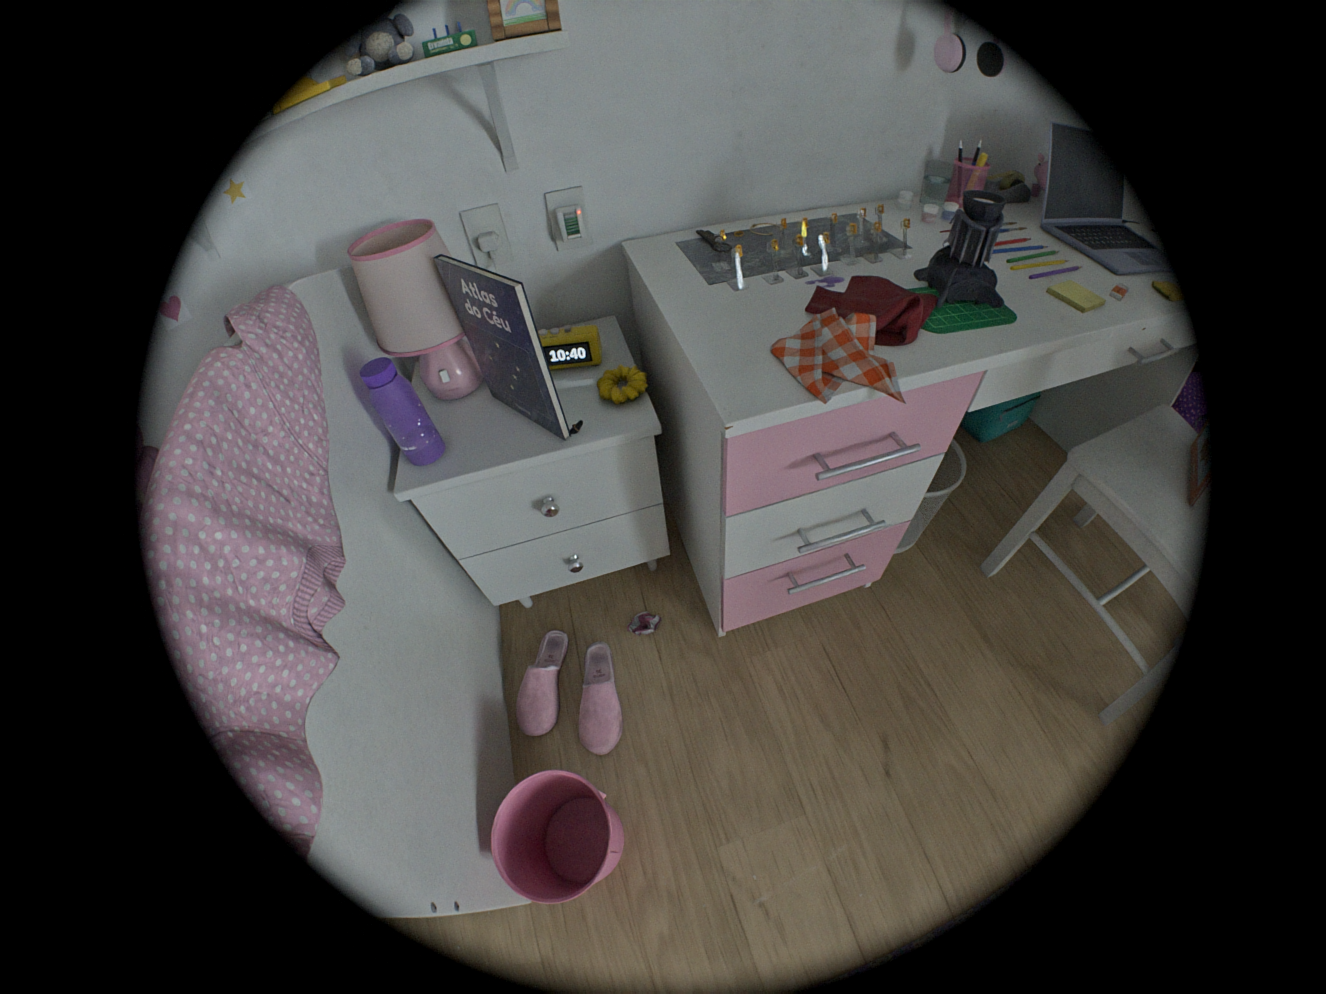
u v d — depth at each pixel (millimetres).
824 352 623
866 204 1025
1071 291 712
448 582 925
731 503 701
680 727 999
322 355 647
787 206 1016
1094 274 775
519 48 537
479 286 645
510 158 797
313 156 688
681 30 723
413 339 746
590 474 856
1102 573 1139
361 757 487
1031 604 1109
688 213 969
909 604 1146
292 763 333
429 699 700
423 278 705
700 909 768
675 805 896
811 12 741
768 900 769
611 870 800
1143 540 749
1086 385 1292
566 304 1036
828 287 765
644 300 899
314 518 513
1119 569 1139
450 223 847
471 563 939
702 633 1141
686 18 710
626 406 843
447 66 526
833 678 1044
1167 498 756
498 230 875
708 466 733
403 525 792
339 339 711
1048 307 697
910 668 1041
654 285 810
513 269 947
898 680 1025
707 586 1079
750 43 763
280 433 482
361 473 689
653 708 1030
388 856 457
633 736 993
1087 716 909
